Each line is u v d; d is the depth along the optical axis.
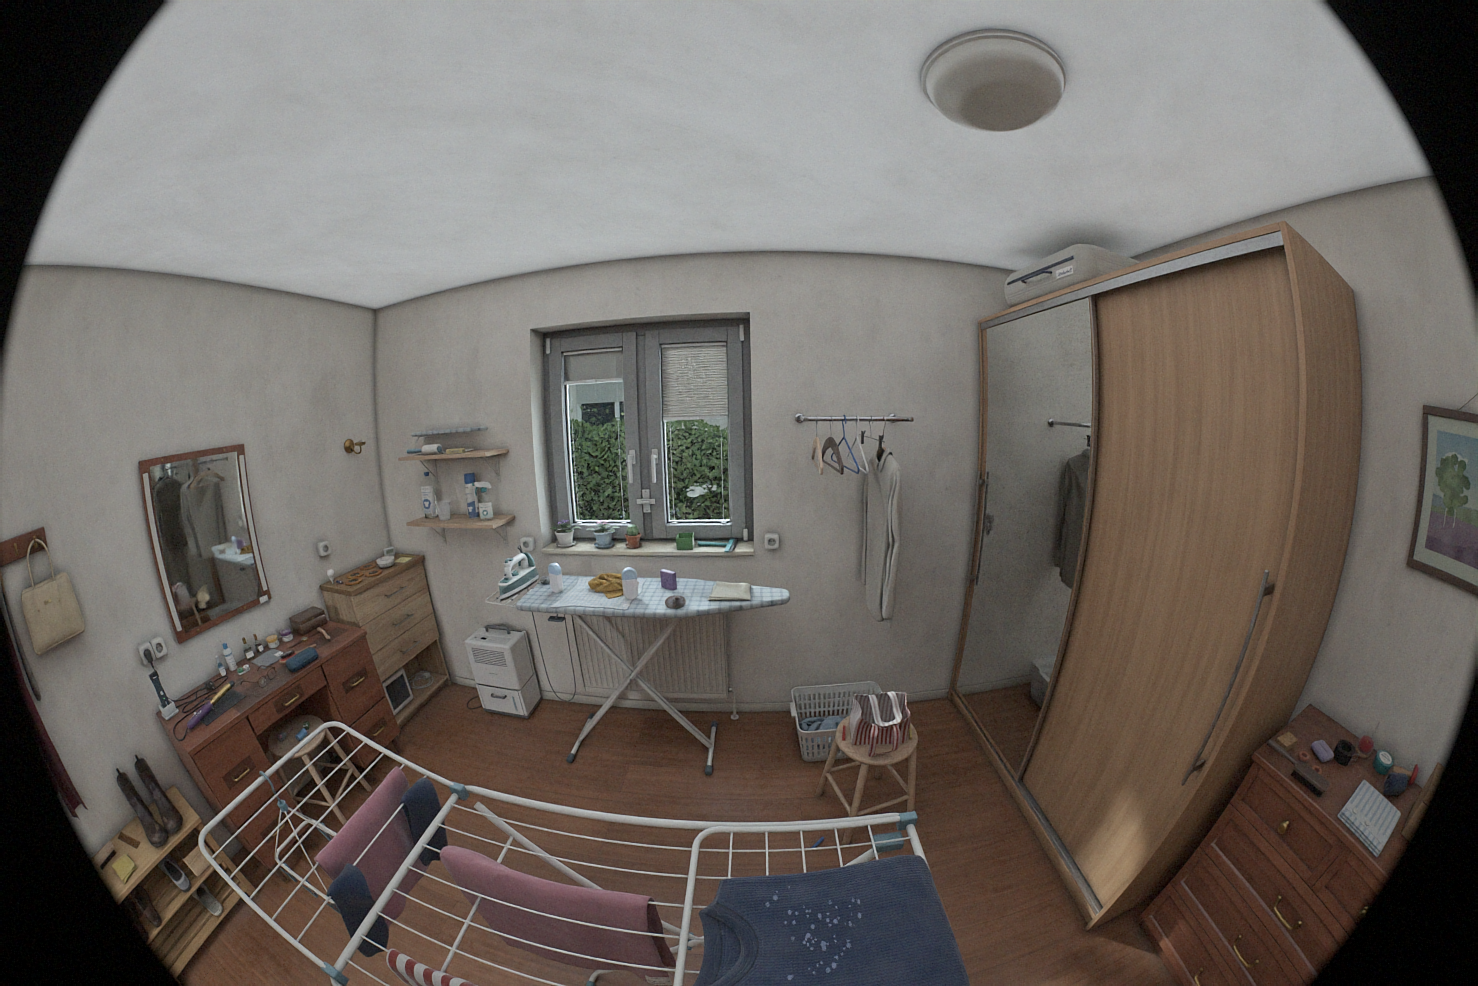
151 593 0.562
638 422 2.172
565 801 1.542
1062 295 1.236
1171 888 0.526
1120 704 0.964
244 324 1.033
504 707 2.072
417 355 1.984
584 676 2.178
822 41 0.580
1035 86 0.512
